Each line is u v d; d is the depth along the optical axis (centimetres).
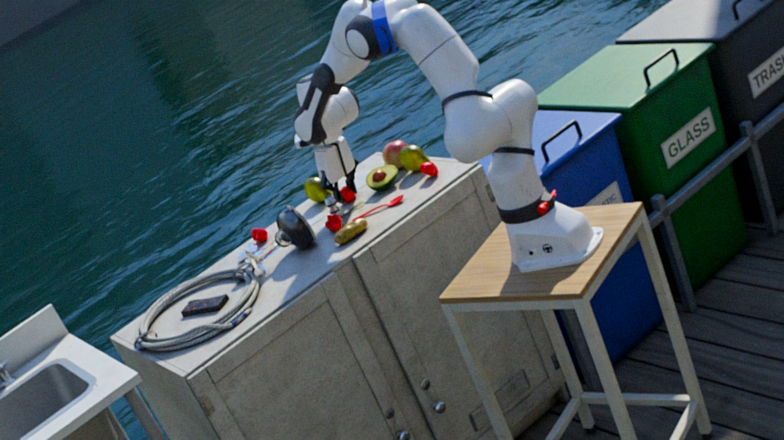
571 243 242.5
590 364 315.0
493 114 234.4
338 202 303.5
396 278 280.7
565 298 234.3
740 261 346.8
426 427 296.5
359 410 282.2
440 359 293.1
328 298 270.4
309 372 272.1
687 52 325.7
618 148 312.0
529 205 243.8
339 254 276.1
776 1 335.8
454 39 235.3
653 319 334.5
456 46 234.9
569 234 242.2
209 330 266.5
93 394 247.7
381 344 283.5
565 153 300.4
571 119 319.2
